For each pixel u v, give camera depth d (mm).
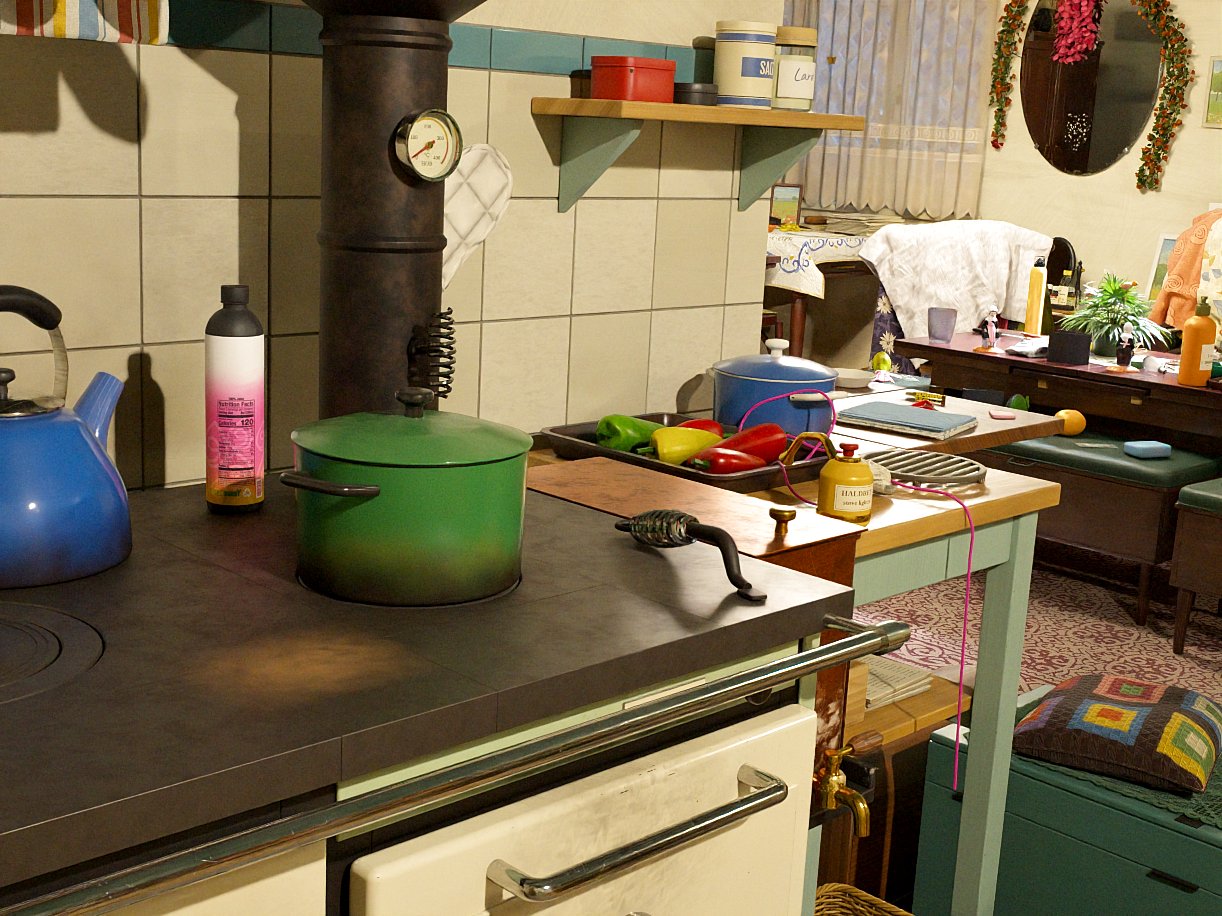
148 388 1588
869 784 1542
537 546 1380
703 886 1216
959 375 4517
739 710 1266
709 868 1217
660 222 2073
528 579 1280
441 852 1016
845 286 7094
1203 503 3604
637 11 1985
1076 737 2120
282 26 1619
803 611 1255
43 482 1193
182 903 884
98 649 1068
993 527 1894
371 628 1139
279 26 1616
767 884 1277
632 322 2070
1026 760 2163
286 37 1625
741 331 2232
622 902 1148
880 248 5681
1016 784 2161
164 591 1200
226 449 1419
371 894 981
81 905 762
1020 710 2358
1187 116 5864
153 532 1361
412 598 1188
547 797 1099
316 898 954
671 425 2088
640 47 1986
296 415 1720
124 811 844
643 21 1996
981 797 2006
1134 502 3889
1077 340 4285
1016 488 1894
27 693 984
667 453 1854
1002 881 2195
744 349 2245
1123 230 6099
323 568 1203
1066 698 2200
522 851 1068
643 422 1956
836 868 2337
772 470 1786
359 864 990
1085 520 3992
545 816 1079
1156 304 5304
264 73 1613
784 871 1291
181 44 1546
